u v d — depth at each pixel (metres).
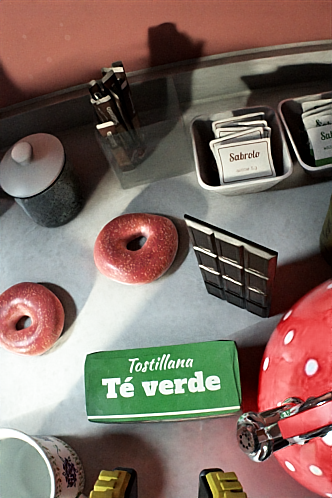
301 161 0.459
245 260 0.327
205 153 0.511
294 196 0.506
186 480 0.401
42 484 0.409
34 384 0.462
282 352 0.341
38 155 0.466
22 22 0.435
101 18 0.453
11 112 0.551
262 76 0.552
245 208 0.510
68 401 0.450
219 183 0.516
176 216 0.518
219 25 0.487
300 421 0.207
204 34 0.497
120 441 0.426
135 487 0.215
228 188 0.465
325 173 0.482
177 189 0.533
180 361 0.375
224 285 0.414
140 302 0.483
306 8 0.469
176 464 0.409
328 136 0.461
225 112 0.500
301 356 0.314
